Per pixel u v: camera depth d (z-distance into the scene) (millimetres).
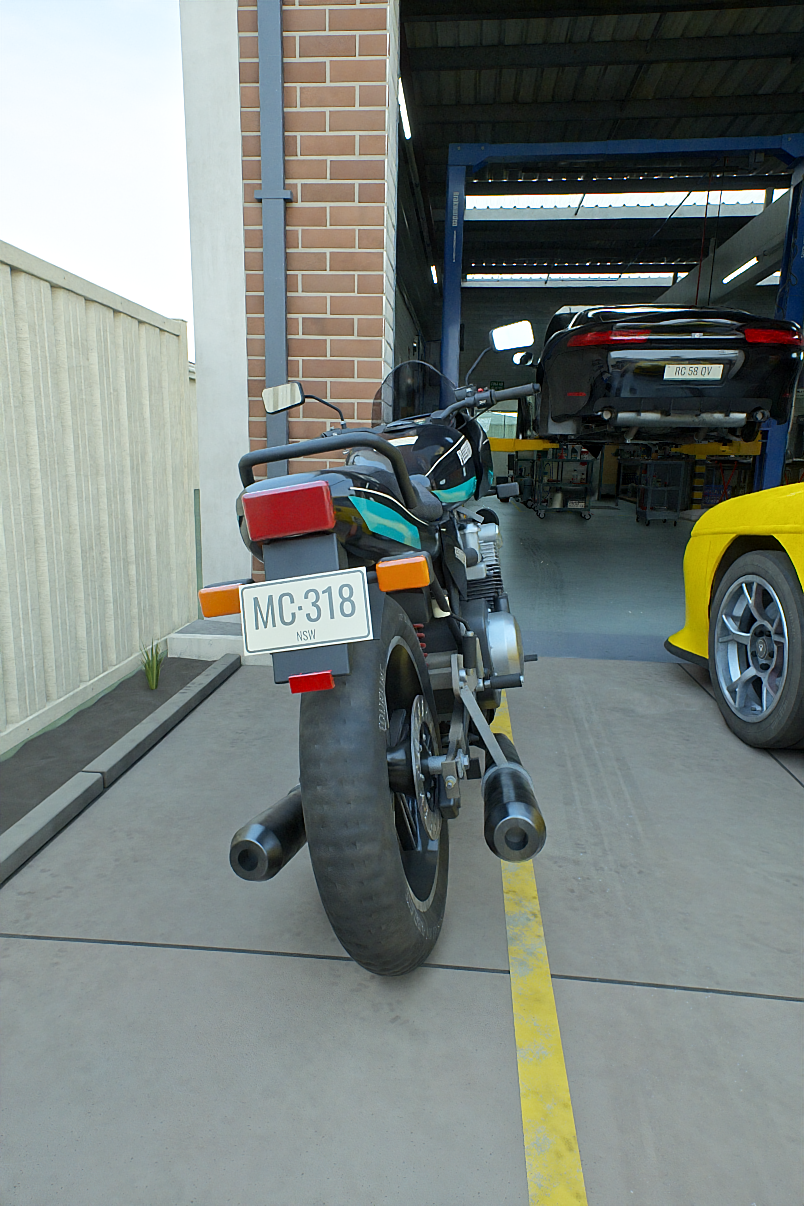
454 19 4906
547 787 2056
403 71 6578
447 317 7294
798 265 6942
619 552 7263
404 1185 945
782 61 6846
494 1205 924
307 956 1353
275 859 1277
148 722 2330
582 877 1623
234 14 3011
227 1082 1087
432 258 12347
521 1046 1161
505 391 2214
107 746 2213
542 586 5260
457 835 1786
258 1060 1125
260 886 1563
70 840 1734
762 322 5028
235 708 2629
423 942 1191
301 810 1410
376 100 3024
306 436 3305
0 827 1724
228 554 3441
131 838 1746
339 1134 1010
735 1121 1049
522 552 7112
